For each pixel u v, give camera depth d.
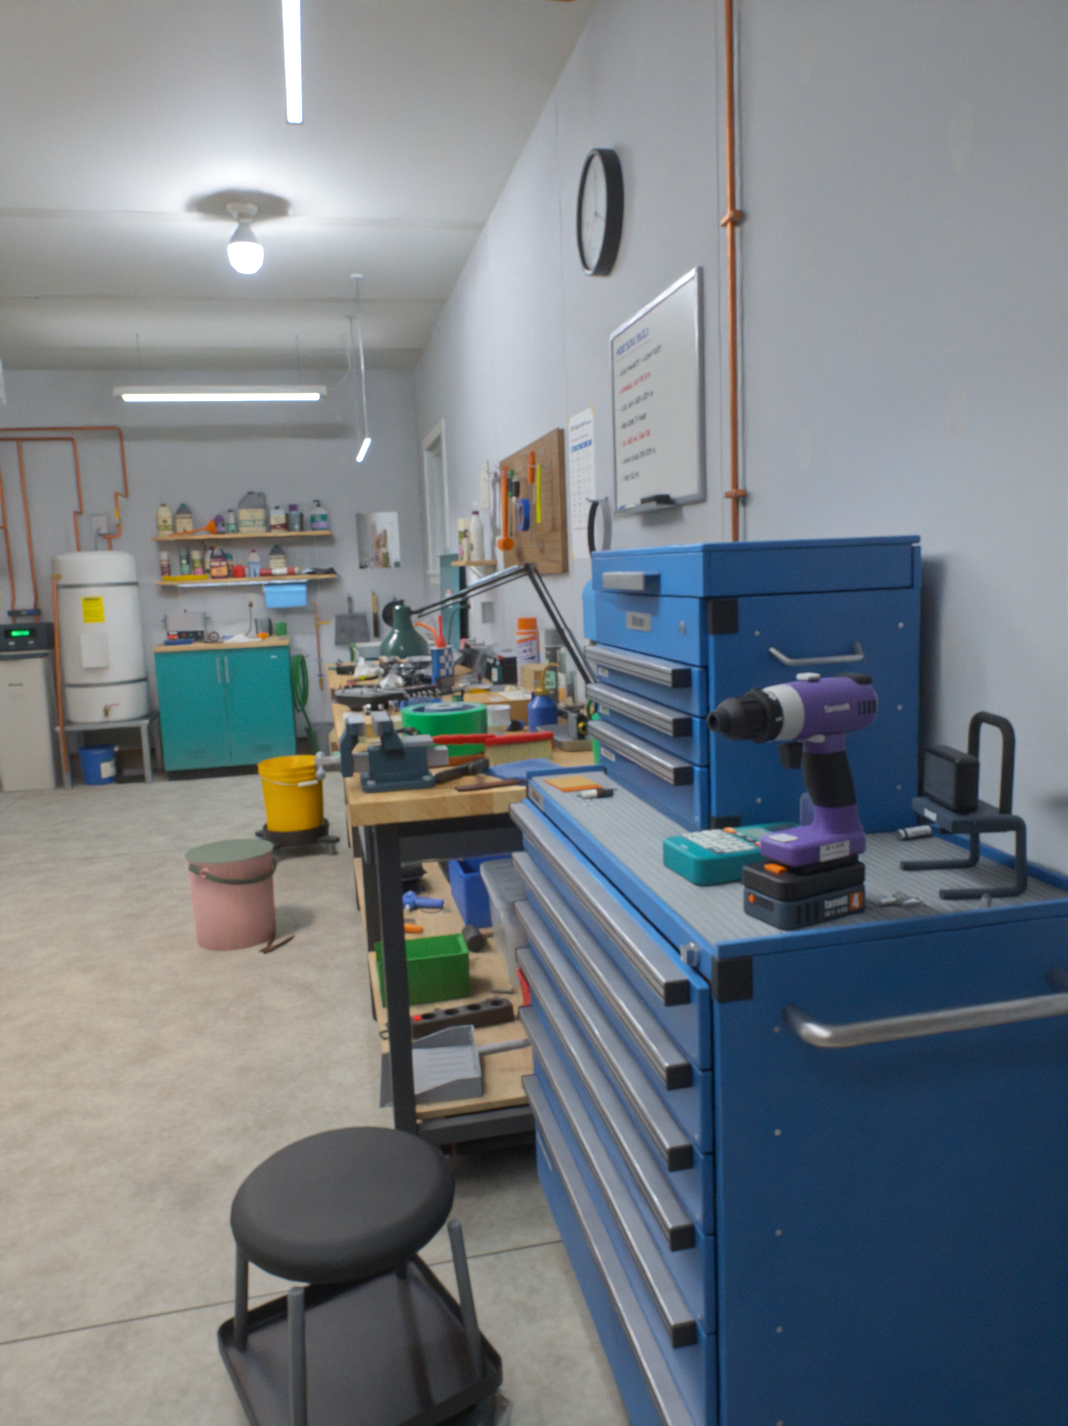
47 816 5.884
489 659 3.488
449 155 3.523
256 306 5.393
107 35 2.658
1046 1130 1.091
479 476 4.838
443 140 3.397
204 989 3.317
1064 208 1.096
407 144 3.417
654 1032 1.106
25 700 6.580
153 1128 2.489
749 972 0.986
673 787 1.432
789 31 1.649
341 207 3.982
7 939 3.863
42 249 4.334
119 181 3.632
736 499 1.941
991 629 1.263
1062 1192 1.106
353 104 3.109
